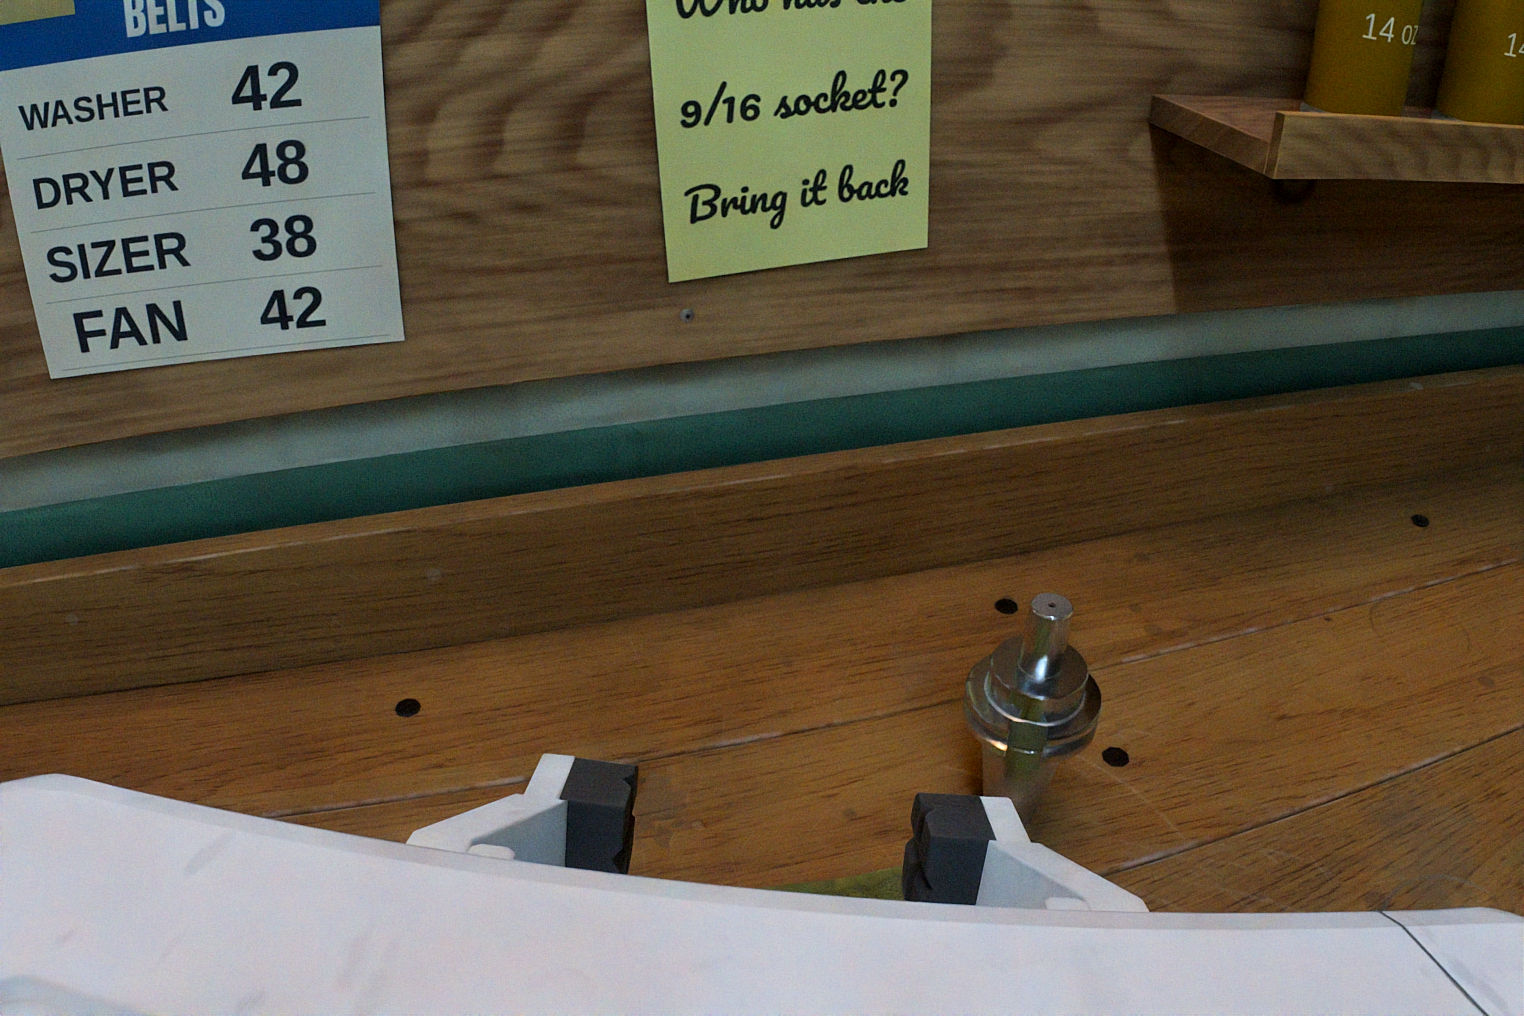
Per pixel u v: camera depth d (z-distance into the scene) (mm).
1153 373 734
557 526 620
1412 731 577
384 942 94
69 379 508
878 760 570
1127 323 706
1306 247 689
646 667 631
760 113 544
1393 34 523
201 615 583
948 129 579
